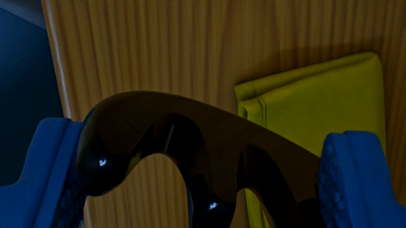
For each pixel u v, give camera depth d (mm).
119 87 292
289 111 288
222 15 273
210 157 142
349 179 129
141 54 282
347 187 127
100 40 277
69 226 137
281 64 289
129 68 286
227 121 169
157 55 283
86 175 119
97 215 337
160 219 341
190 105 166
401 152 322
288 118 292
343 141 139
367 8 274
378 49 286
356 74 282
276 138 178
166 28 275
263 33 279
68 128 145
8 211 122
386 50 287
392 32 282
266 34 279
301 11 274
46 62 913
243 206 338
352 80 283
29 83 932
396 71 294
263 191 150
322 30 279
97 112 134
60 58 282
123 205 334
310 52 286
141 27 274
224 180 135
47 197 127
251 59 286
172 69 287
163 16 272
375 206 122
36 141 141
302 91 283
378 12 276
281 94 281
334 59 287
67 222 132
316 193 158
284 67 290
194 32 277
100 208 334
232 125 168
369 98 290
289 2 271
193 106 166
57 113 965
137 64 285
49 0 265
